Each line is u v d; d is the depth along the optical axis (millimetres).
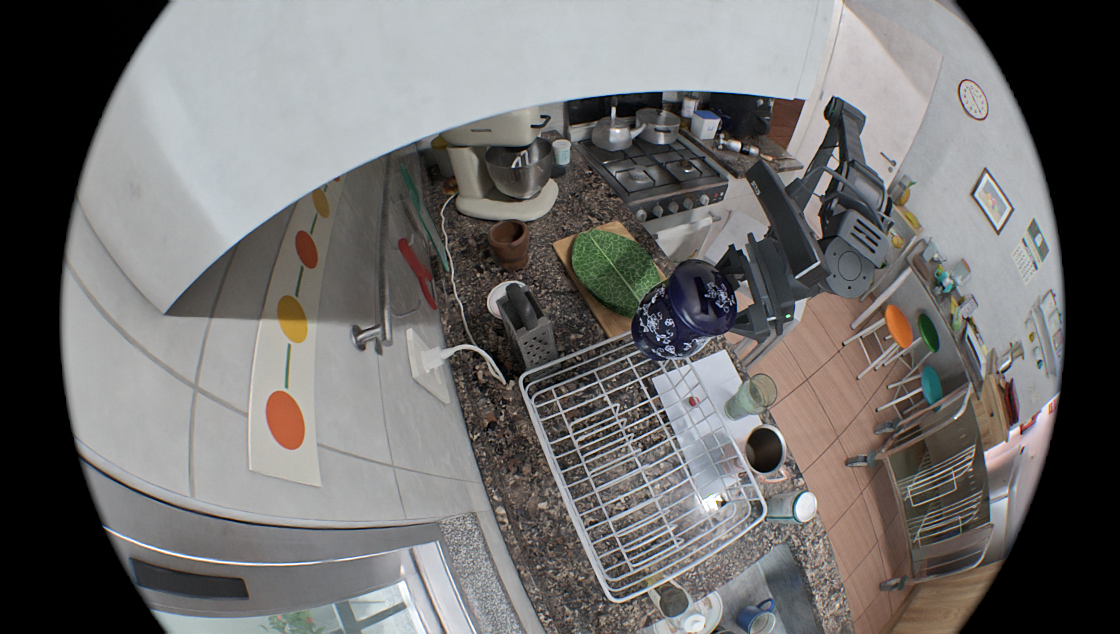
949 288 804
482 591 298
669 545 471
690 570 438
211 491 54
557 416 623
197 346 72
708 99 1338
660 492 529
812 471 1212
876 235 175
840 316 1695
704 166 1166
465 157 822
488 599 292
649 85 82
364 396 238
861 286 188
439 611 257
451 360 621
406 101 62
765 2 55
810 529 431
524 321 491
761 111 1098
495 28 54
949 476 551
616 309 722
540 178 831
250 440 92
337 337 224
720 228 1407
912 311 1387
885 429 1150
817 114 1573
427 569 294
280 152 52
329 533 154
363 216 359
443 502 304
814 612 320
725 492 513
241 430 89
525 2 50
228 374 91
